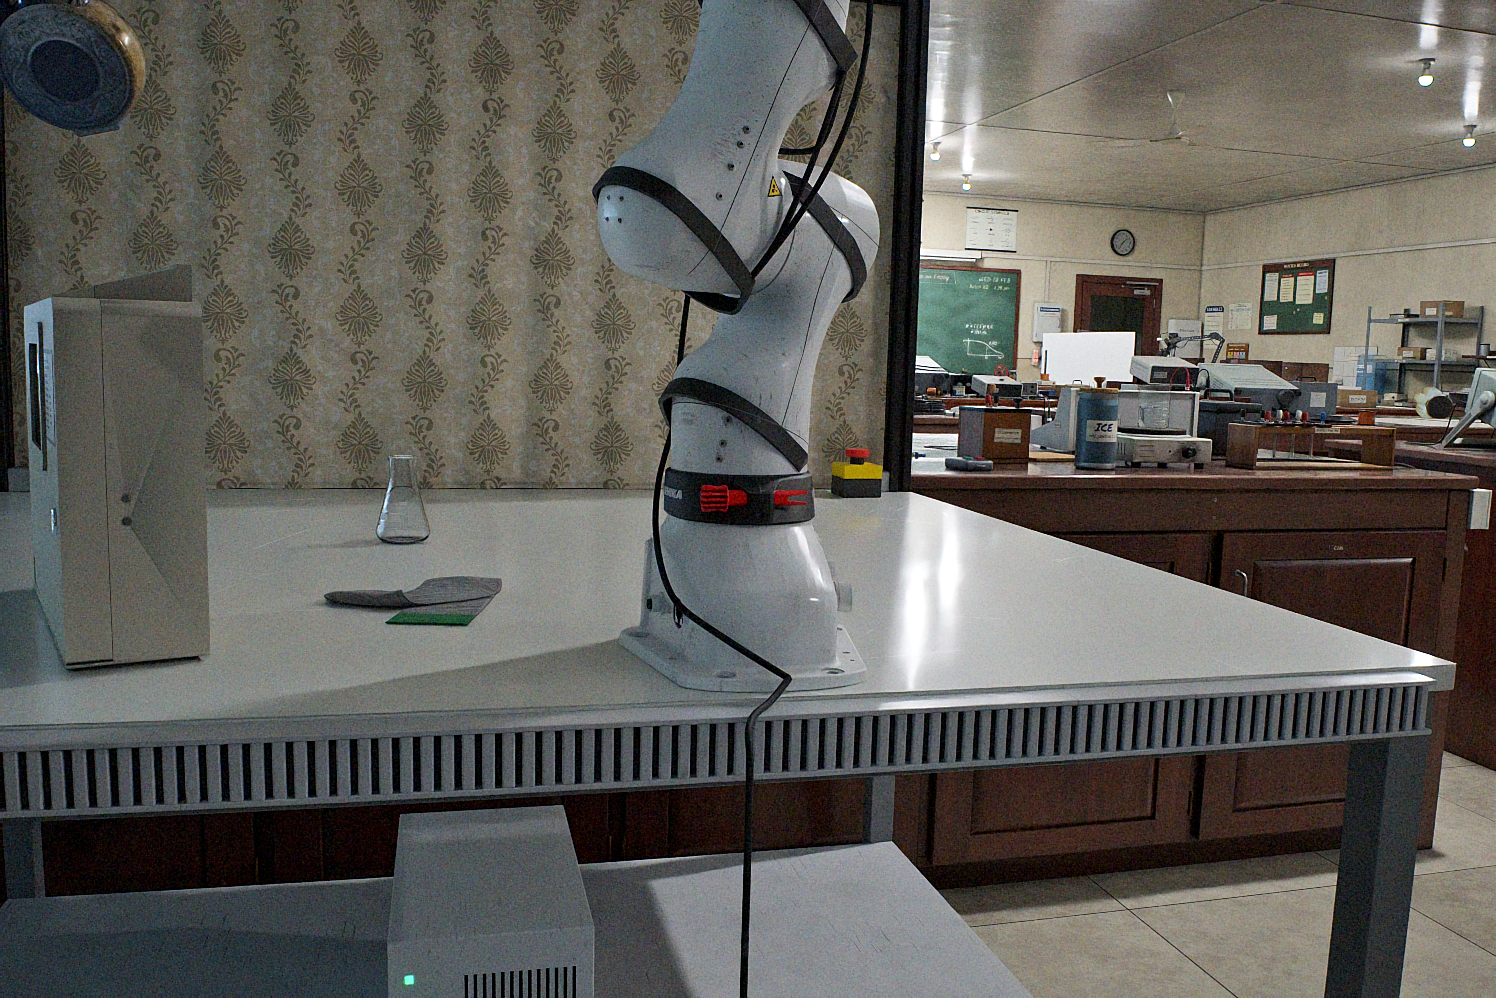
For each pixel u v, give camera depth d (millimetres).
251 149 1873
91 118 1053
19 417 1839
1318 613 2632
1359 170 11025
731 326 976
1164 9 6309
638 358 2059
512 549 1413
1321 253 12468
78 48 1011
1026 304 13953
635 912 1901
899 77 2092
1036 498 2439
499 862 1528
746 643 859
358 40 1892
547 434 2036
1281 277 13058
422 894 1430
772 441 920
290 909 1866
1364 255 11870
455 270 1972
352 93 1899
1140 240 14226
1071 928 2387
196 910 1848
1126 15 6449
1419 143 9613
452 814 1682
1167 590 1270
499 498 1893
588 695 822
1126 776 2556
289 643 937
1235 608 1183
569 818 2259
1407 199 11312
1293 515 2602
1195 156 10670
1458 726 3516
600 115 2004
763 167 880
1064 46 7138
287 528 1522
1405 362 10781
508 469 2038
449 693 816
